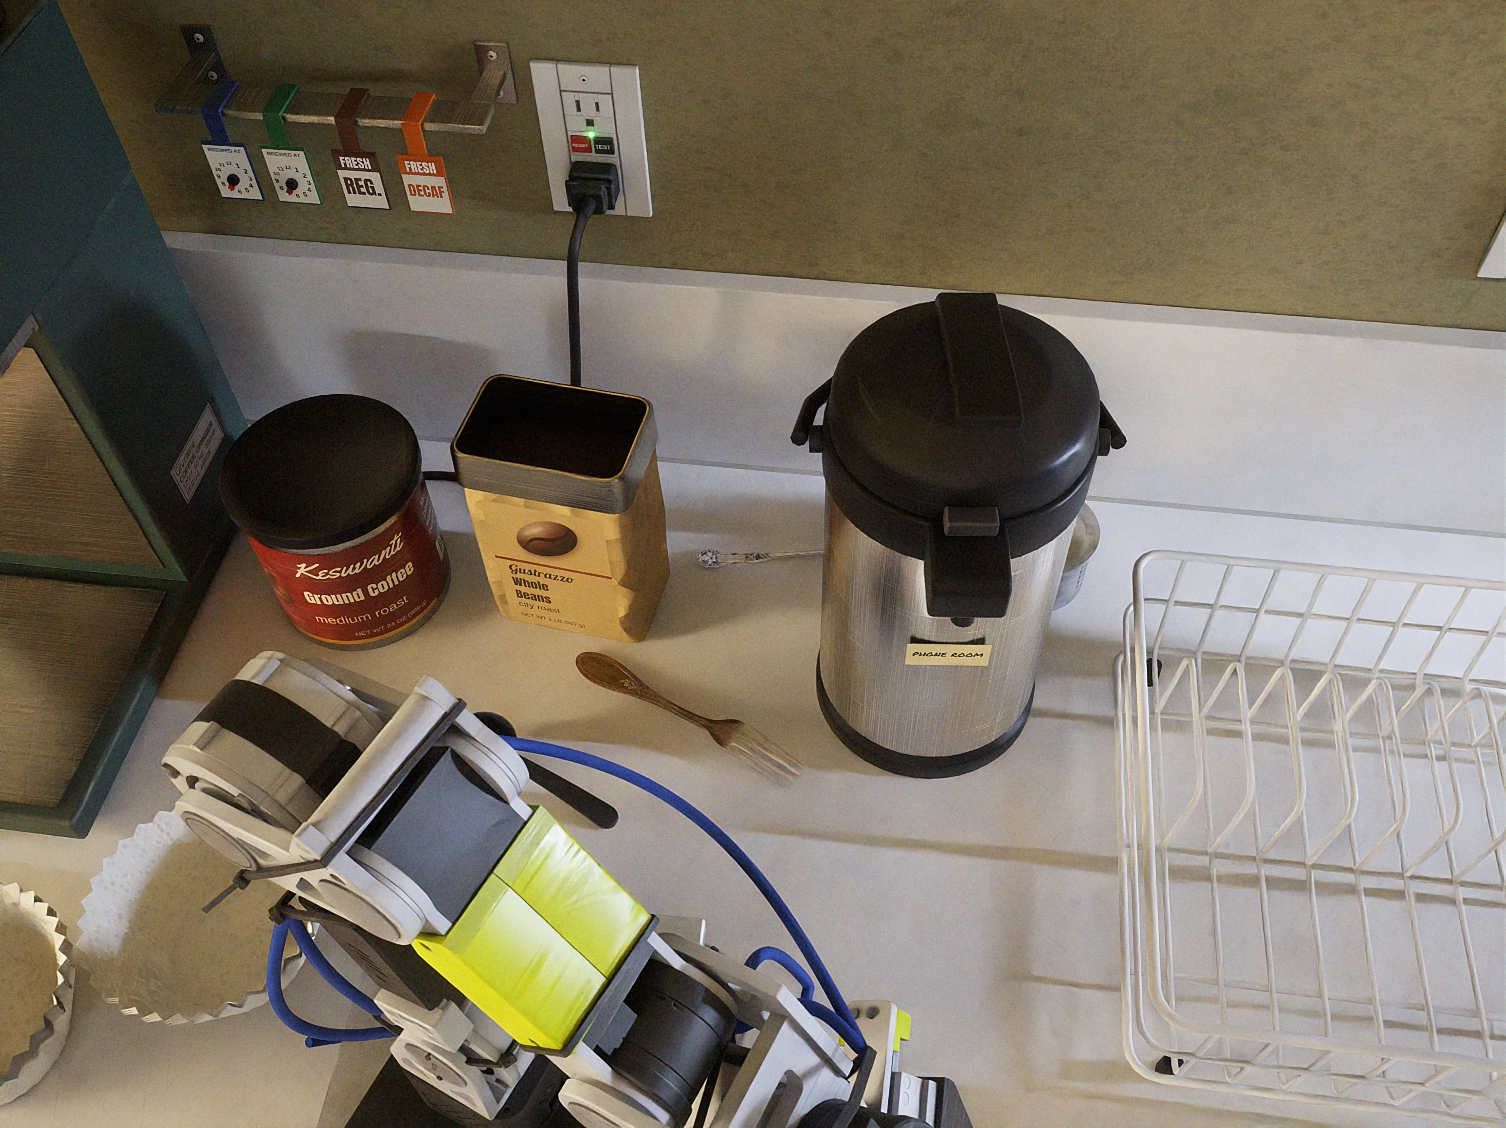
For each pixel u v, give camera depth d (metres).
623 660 0.989
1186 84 0.809
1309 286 0.911
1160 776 0.894
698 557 1.041
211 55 0.881
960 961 0.843
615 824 0.905
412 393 1.092
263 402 1.127
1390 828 0.893
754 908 0.868
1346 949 0.843
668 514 1.075
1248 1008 0.821
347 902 0.496
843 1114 0.548
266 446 0.943
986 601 0.698
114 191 0.857
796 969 0.680
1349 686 0.962
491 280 0.984
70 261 0.822
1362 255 0.886
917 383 0.718
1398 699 0.954
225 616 1.022
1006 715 0.891
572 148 0.898
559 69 0.855
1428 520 1.042
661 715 0.959
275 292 1.024
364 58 0.875
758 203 0.921
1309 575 1.024
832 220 0.924
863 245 0.937
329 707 0.531
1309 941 0.846
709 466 1.106
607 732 0.952
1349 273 0.898
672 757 0.938
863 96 0.846
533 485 0.870
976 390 0.645
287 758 0.517
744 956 0.848
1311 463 1.012
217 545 1.033
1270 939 0.824
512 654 0.995
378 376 1.082
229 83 0.856
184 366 0.961
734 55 0.836
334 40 0.868
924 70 0.826
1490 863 0.876
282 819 0.512
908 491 0.705
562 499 0.873
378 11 0.847
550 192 0.939
